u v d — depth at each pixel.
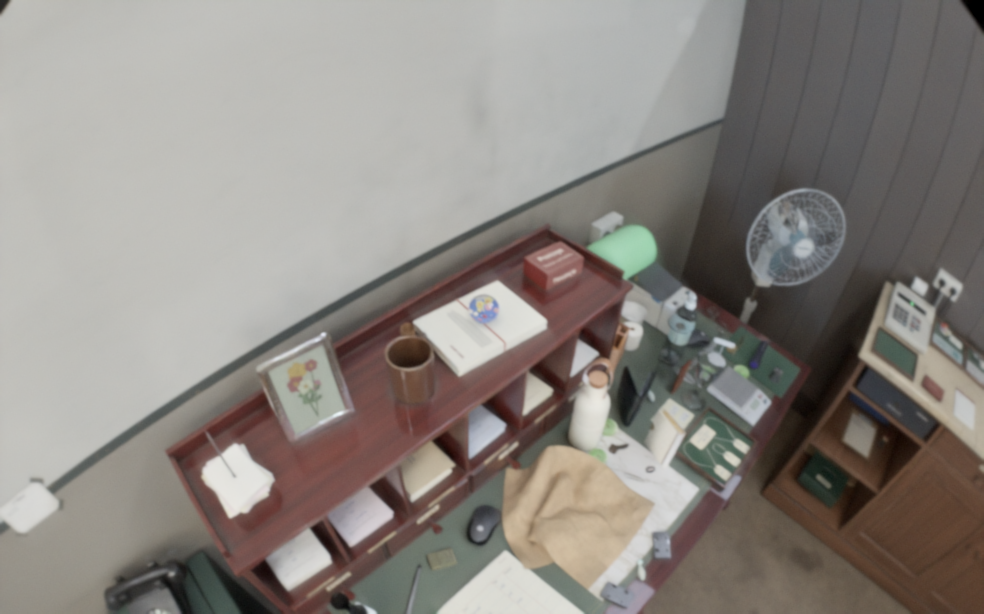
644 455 1.264
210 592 0.980
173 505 0.947
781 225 1.597
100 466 0.757
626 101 1.326
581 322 1.074
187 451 0.815
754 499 1.985
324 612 0.973
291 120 0.720
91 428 0.712
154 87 0.525
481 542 1.086
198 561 1.028
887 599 1.573
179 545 1.014
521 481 1.199
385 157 0.898
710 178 2.081
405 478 1.036
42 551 0.701
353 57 0.725
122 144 0.537
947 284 1.379
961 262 1.316
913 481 1.356
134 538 0.896
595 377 1.143
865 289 1.739
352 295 1.034
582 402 1.176
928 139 1.216
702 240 2.288
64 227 0.527
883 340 1.368
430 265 1.155
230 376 0.908
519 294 1.128
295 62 0.661
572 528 1.097
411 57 0.800
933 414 1.194
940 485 1.264
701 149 1.867
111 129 0.511
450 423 0.901
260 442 0.853
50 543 0.713
